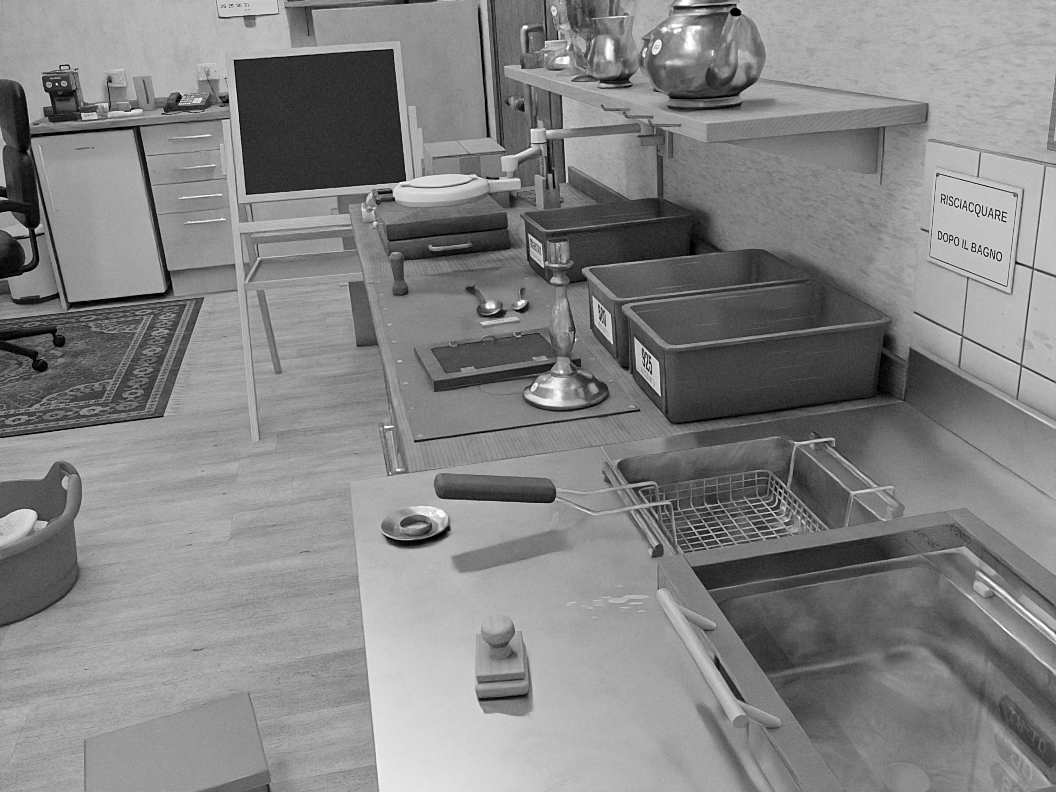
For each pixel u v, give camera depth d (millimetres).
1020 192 983
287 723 2038
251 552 2693
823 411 1199
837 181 1355
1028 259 988
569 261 1221
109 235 5001
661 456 1118
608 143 2415
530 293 1740
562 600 860
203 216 5052
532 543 953
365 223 2403
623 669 768
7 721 2098
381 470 3117
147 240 5045
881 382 1253
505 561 925
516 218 2348
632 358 1312
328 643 2286
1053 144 931
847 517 973
